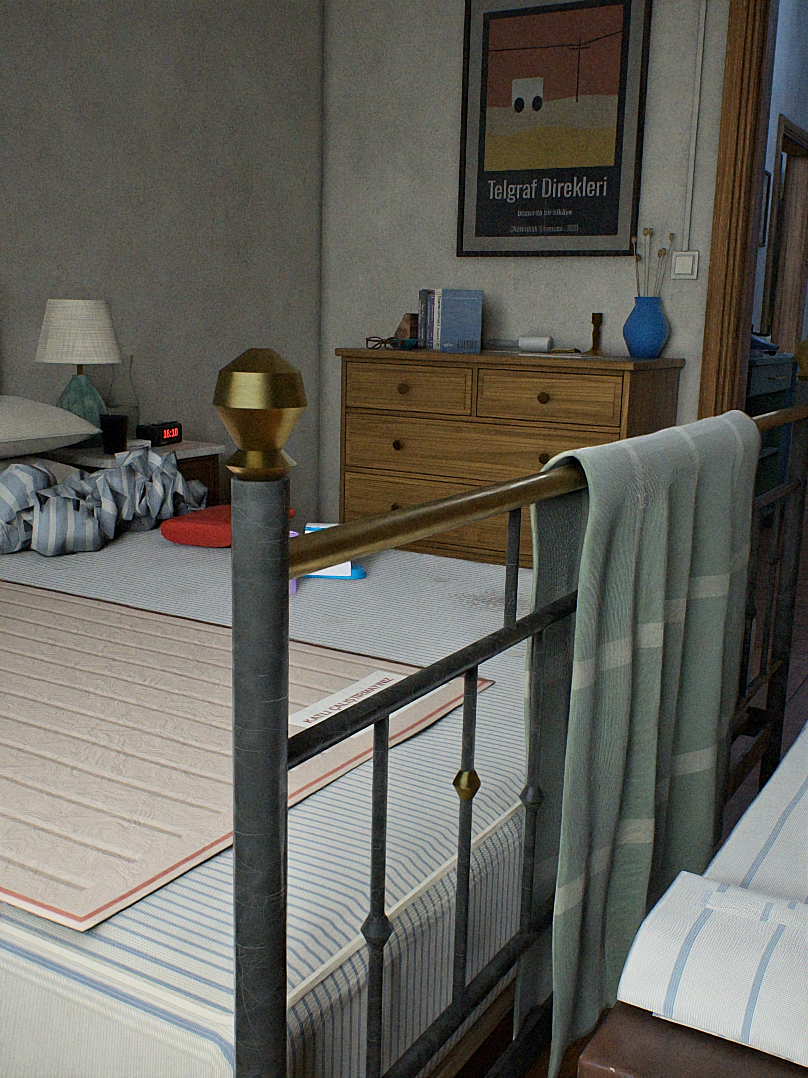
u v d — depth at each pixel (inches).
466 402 132.37
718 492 52.15
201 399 142.32
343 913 34.63
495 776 44.92
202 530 85.45
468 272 149.45
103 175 123.70
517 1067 41.88
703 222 132.90
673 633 49.11
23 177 114.53
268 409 22.88
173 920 33.75
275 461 23.52
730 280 131.82
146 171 129.21
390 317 156.62
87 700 51.91
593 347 139.23
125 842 38.16
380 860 30.62
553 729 43.54
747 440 56.11
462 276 149.99
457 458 134.05
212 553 84.55
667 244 135.47
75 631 62.85
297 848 38.39
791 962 33.37
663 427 134.10
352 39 152.68
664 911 35.99
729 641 57.62
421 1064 34.12
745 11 126.10
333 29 153.92
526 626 37.07
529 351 144.28
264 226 148.87
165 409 136.85
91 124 121.34
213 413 144.66
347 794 42.83
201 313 140.31
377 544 27.85
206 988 30.95
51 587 73.24
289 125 150.77
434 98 147.92
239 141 142.45
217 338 143.51
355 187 156.14
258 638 24.22
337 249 159.23
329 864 37.27
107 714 50.20
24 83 113.21
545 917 42.30
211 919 33.91
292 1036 30.54
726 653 57.64
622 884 47.34
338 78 154.75
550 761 43.82
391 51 150.00
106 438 126.24
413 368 135.27
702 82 130.42
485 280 148.38
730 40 127.33
